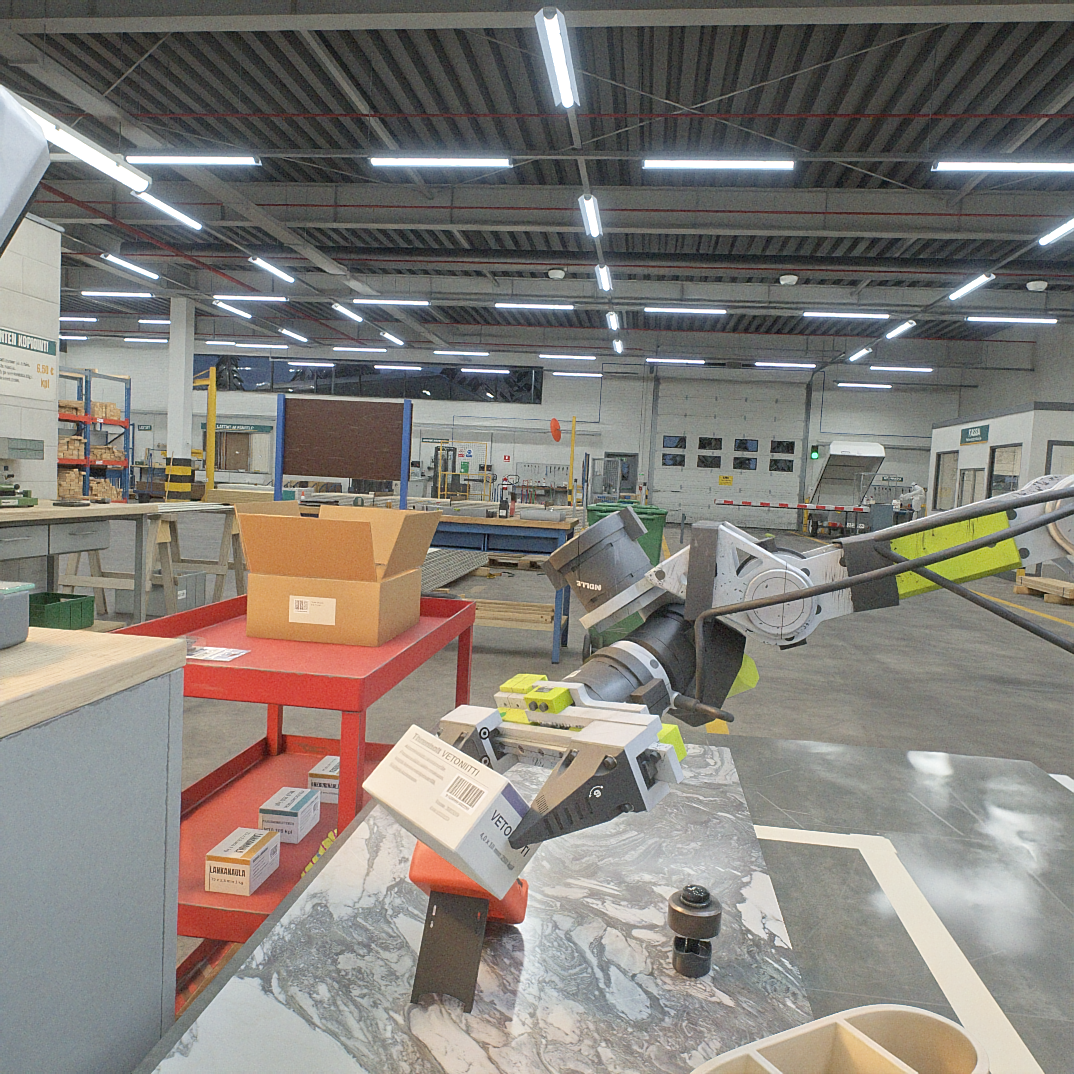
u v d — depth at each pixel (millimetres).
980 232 12802
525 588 9253
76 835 655
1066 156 8129
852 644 6865
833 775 1225
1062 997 701
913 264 15625
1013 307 18552
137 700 724
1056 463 12802
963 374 25818
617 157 8678
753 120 10765
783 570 549
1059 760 4027
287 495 5826
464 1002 638
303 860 1507
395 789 481
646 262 16214
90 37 9487
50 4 7961
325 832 1627
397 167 13322
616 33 9056
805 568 555
